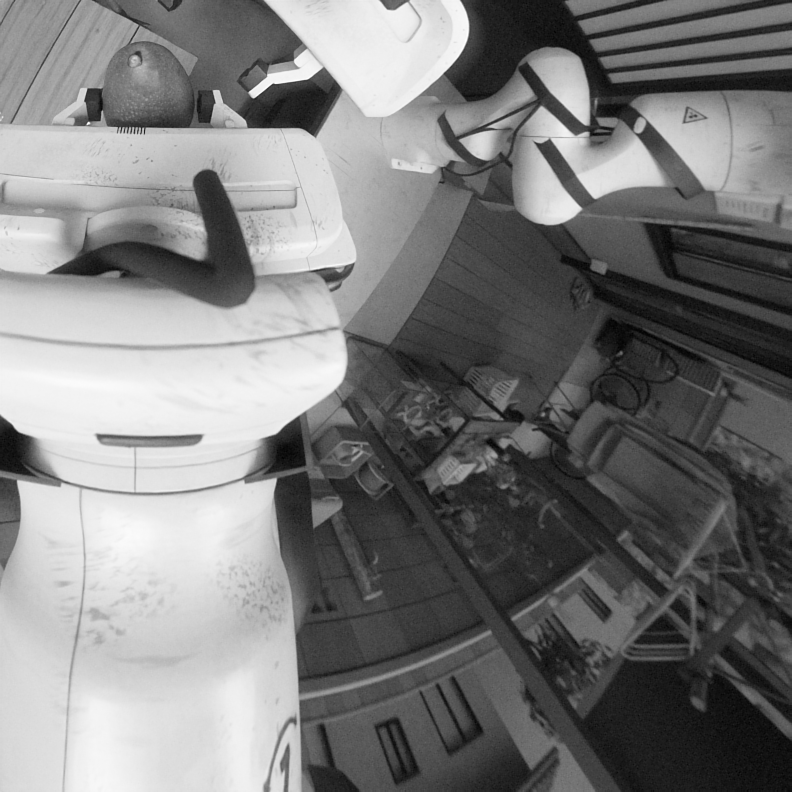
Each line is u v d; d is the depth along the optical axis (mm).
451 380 1237
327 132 561
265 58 1378
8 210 118
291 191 134
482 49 688
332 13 129
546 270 1245
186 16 1393
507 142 842
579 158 167
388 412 1021
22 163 142
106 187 136
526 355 1201
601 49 324
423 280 1303
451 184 1325
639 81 259
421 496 510
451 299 1280
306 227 116
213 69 1381
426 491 945
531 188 224
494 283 1269
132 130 162
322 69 1371
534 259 1259
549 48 216
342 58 135
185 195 133
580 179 162
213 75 1380
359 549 554
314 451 1205
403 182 552
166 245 117
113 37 566
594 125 171
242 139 157
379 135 558
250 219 121
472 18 631
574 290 1169
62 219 111
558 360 1159
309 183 134
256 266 117
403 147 504
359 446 1171
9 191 132
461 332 1261
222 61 1382
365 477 1046
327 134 561
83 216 121
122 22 567
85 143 153
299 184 134
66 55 566
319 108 1146
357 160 557
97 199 131
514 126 266
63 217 114
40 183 136
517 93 257
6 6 573
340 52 134
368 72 131
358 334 1300
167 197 133
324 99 1147
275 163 144
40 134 157
